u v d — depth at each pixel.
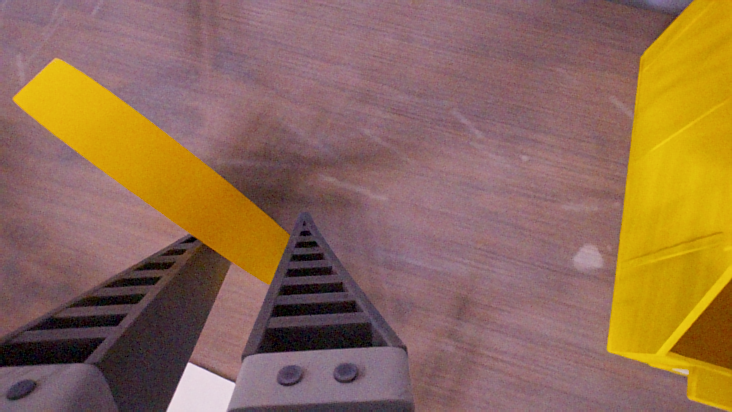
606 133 0.227
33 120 0.237
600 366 0.192
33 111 0.115
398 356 0.078
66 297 0.207
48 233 0.217
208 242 0.121
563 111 0.232
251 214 0.127
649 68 0.227
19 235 0.217
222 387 0.192
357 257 0.210
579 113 0.231
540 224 0.213
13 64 0.249
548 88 0.237
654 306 0.168
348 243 0.212
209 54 0.248
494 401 0.189
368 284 0.206
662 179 0.187
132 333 0.093
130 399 0.090
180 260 0.122
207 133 0.232
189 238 0.139
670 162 0.184
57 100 0.115
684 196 0.168
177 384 0.112
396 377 0.073
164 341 0.106
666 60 0.211
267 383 0.074
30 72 0.247
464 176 0.222
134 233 0.216
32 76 0.246
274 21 0.254
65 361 0.092
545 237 0.211
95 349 0.091
